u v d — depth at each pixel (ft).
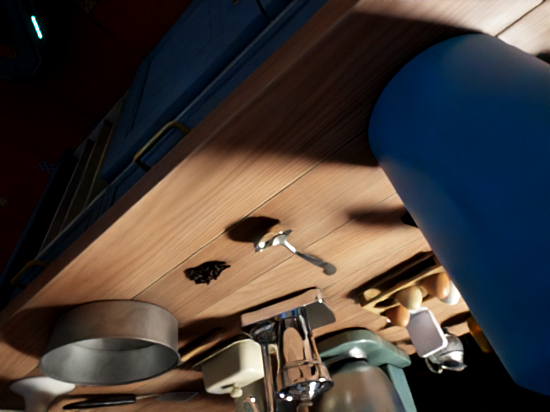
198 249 1.428
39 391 2.123
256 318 1.864
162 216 1.245
